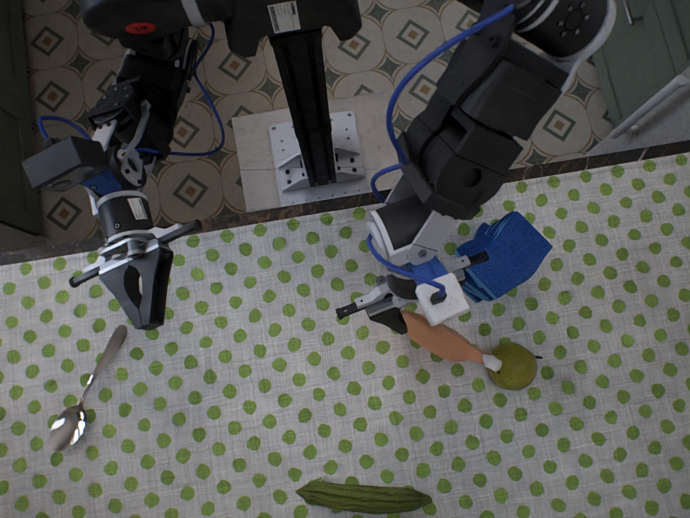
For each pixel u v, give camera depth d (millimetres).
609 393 827
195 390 829
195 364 836
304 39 655
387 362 835
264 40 1819
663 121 1286
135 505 801
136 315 598
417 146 470
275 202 1235
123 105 645
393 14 1836
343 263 862
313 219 875
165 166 1743
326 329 845
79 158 553
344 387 829
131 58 708
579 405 825
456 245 868
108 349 836
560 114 1774
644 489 805
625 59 1543
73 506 800
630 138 1434
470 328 845
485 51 405
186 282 858
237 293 855
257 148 1257
